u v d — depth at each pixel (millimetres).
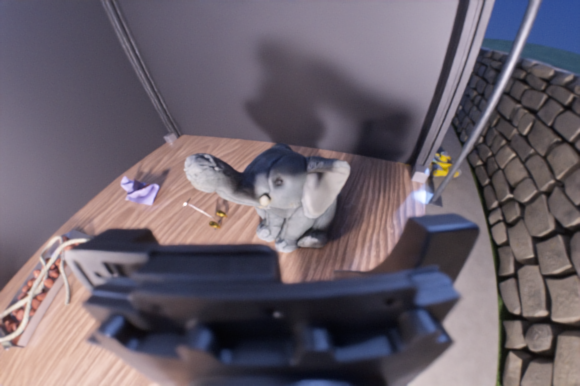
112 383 213
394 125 463
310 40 367
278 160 249
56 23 281
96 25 375
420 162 476
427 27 259
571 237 551
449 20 232
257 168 243
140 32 455
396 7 252
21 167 357
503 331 703
